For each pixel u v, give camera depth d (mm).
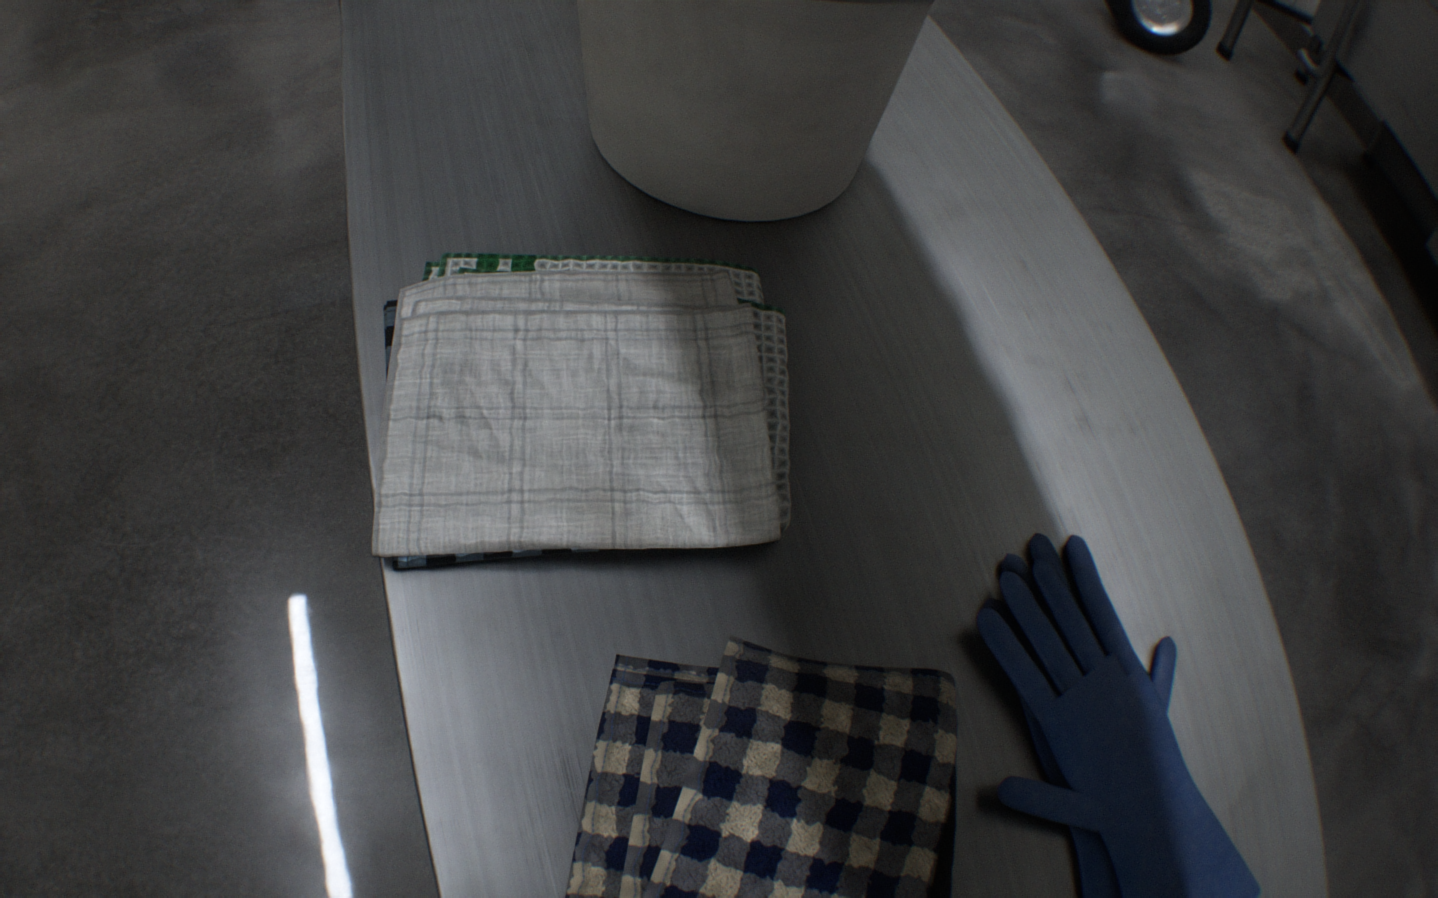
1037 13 1246
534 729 417
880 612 448
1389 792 557
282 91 1037
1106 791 379
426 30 696
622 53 492
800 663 423
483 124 628
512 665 432
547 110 637
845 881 346
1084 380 529
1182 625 440
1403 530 743
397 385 491
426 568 457
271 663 677
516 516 446
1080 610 433
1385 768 575
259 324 844
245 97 1034
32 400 797
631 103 525
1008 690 425
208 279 874
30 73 1120
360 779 634
